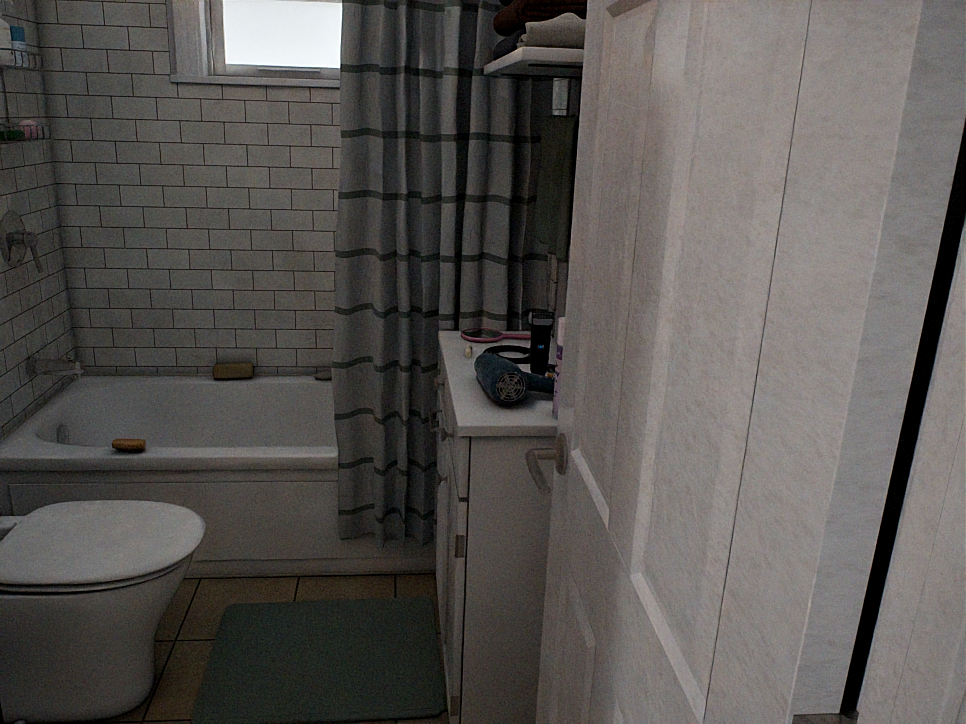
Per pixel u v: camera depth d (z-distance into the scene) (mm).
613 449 935
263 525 2423
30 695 1821
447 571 1934
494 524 1587
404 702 1954
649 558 781
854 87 424
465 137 2109
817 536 458
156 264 2885
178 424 2981
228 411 2994
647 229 791
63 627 1722
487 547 1601
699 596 647
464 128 2098
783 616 498
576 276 1121
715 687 605
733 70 589
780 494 504
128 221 2830
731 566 579
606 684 930
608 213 955
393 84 2042
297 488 2397
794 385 488
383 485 2313
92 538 1804
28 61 2548
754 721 537
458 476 1567
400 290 2143
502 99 2039
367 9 1968
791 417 491
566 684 1170
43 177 2669
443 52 2018
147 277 2896
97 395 2863
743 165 571
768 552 520
